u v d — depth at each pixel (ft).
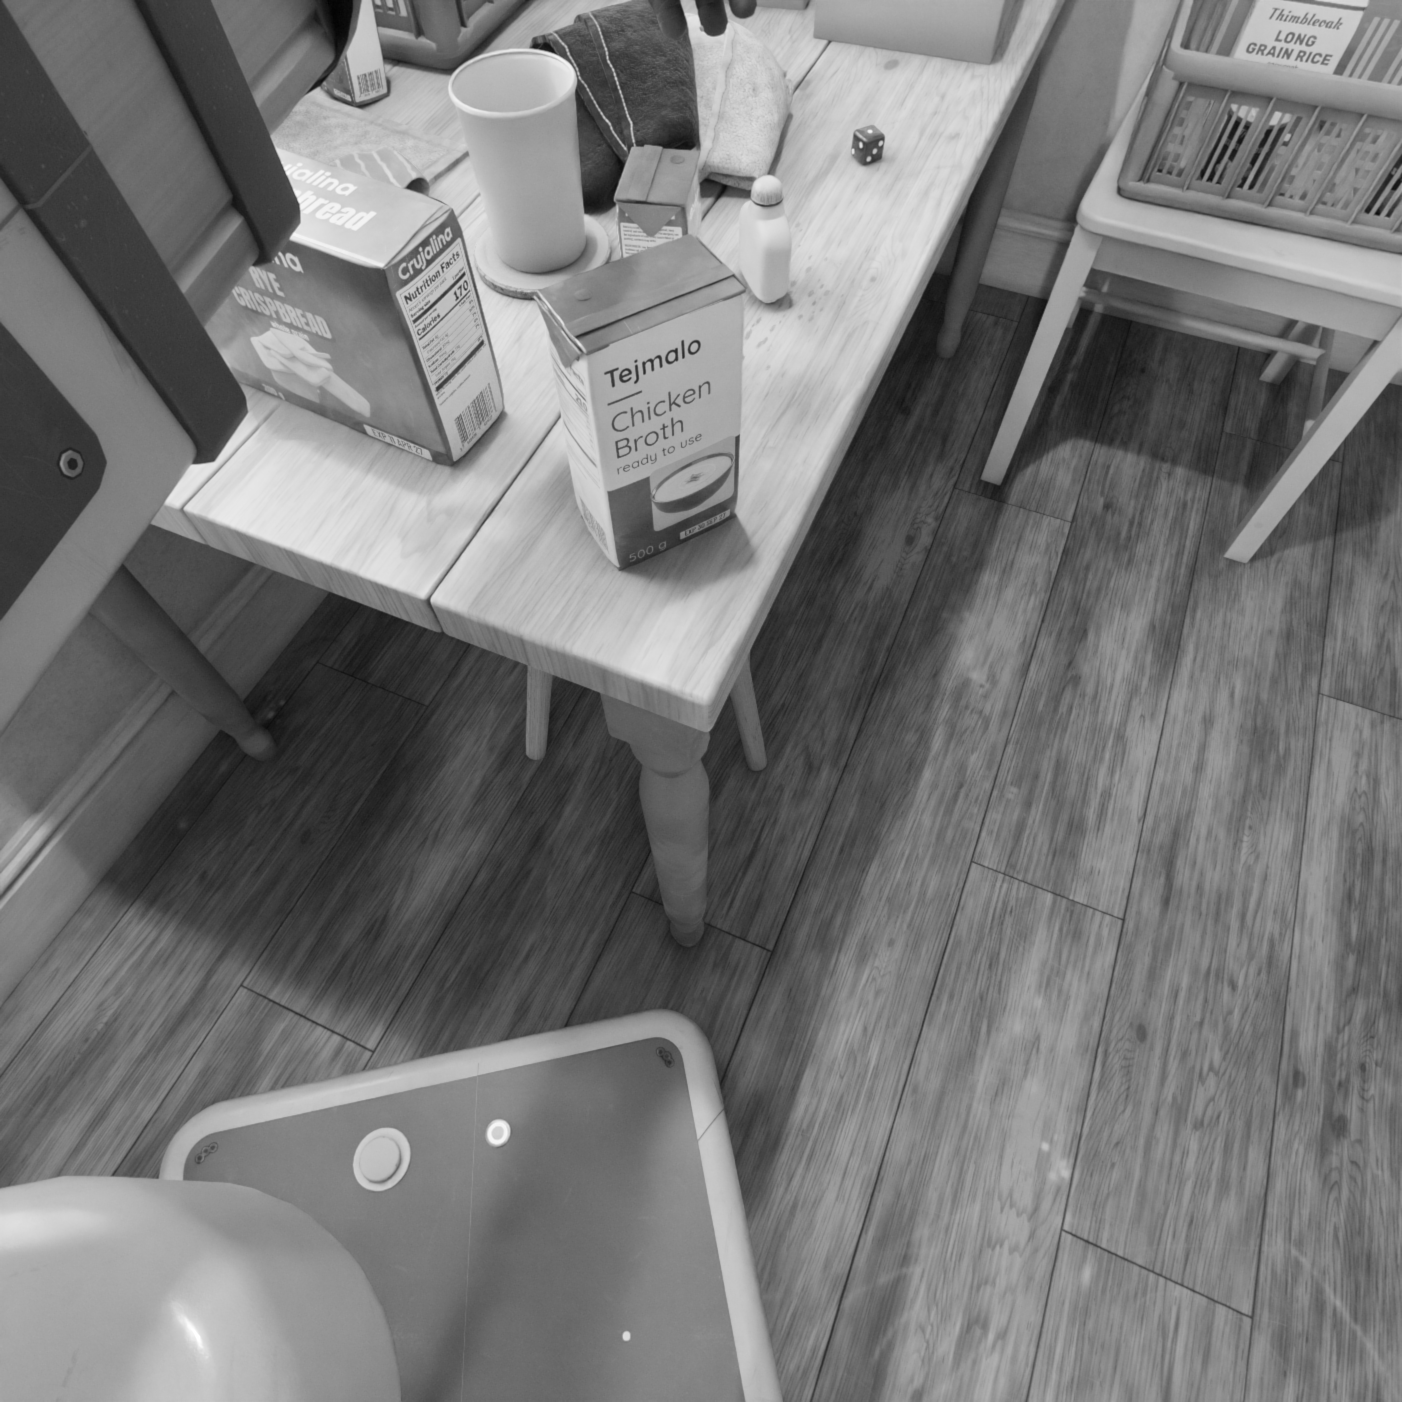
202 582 3.790
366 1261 2.330
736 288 1.156
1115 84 4.561
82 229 0.416
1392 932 3.565
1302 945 3.545
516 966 3.556
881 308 1.809
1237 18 3.645
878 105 2.197
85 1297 0.583
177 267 0.518
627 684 1.408
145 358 0.468
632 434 1.243
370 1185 2.412
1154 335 5.384
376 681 4.240
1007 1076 3.322
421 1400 2.183
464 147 2.110
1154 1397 2.840
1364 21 3.505
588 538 1.518
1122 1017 3.420
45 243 0.407
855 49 2.337
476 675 4.247
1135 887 3.675
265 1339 0.594
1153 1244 3.047
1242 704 4.098
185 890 3.737
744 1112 3.275
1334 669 4.184
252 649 4.129
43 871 3.472
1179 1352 2.897
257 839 3.846
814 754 4.007
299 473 1.606
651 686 1.380
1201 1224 3.074
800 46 2.350
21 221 0.394
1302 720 4.051
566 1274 2.308
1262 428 4.978
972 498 4.755
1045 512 4.697
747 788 3.928
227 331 1.593
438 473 1.600
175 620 3.726
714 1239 2.342
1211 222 3.478
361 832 3.855
